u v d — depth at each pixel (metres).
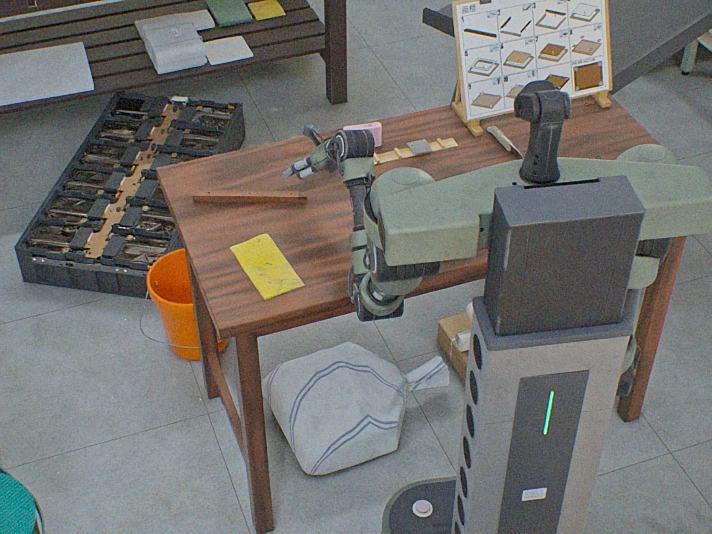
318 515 2.935
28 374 3.335
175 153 3.954
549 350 1.823
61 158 4.176
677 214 1.792
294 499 2.975
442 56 4.703
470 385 1.976
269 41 4.389
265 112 4.396
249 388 2.507
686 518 2.913
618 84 3.139
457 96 2.898
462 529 2.201
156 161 3.901
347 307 2.405
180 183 2.697
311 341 3.426
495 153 2.775
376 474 3.035
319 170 2.499
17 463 3.079
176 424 3.179
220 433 3.152
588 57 2.883
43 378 3.322
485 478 2.037
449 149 2.791
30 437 3.149
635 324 3.465
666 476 3.018
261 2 4.619
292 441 2.997
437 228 1.739
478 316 1.845
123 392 3.275
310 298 2.381
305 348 3.403
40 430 3.169
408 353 3.382
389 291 2.040
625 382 2.197
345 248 2.505
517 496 2.086
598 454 2.037
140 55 4.320
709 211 1.798
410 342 3.417
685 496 2.967
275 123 4.336
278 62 4.683
